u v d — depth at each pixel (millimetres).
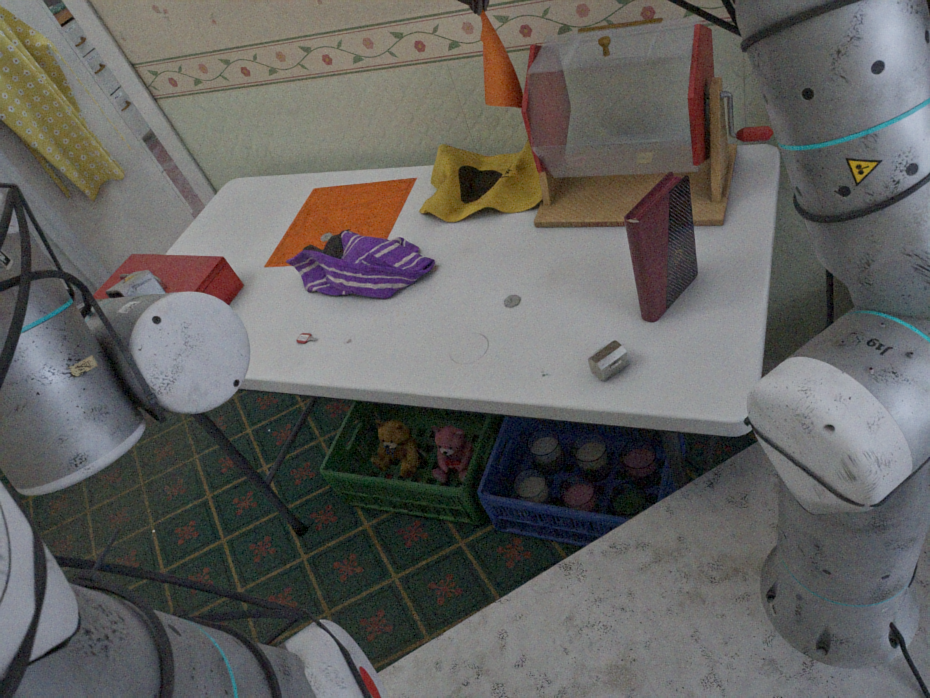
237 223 1521
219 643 334
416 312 1150
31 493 511
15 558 199
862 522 556
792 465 547
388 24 1289
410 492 1671
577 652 831
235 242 1469
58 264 532
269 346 1200
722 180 1101
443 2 1223
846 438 473
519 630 868
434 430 1761
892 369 487
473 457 1632
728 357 911
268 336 1220
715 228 1082
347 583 1698
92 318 598
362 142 1524
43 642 204
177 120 1651
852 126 440
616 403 913
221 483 2039
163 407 543
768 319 1544
